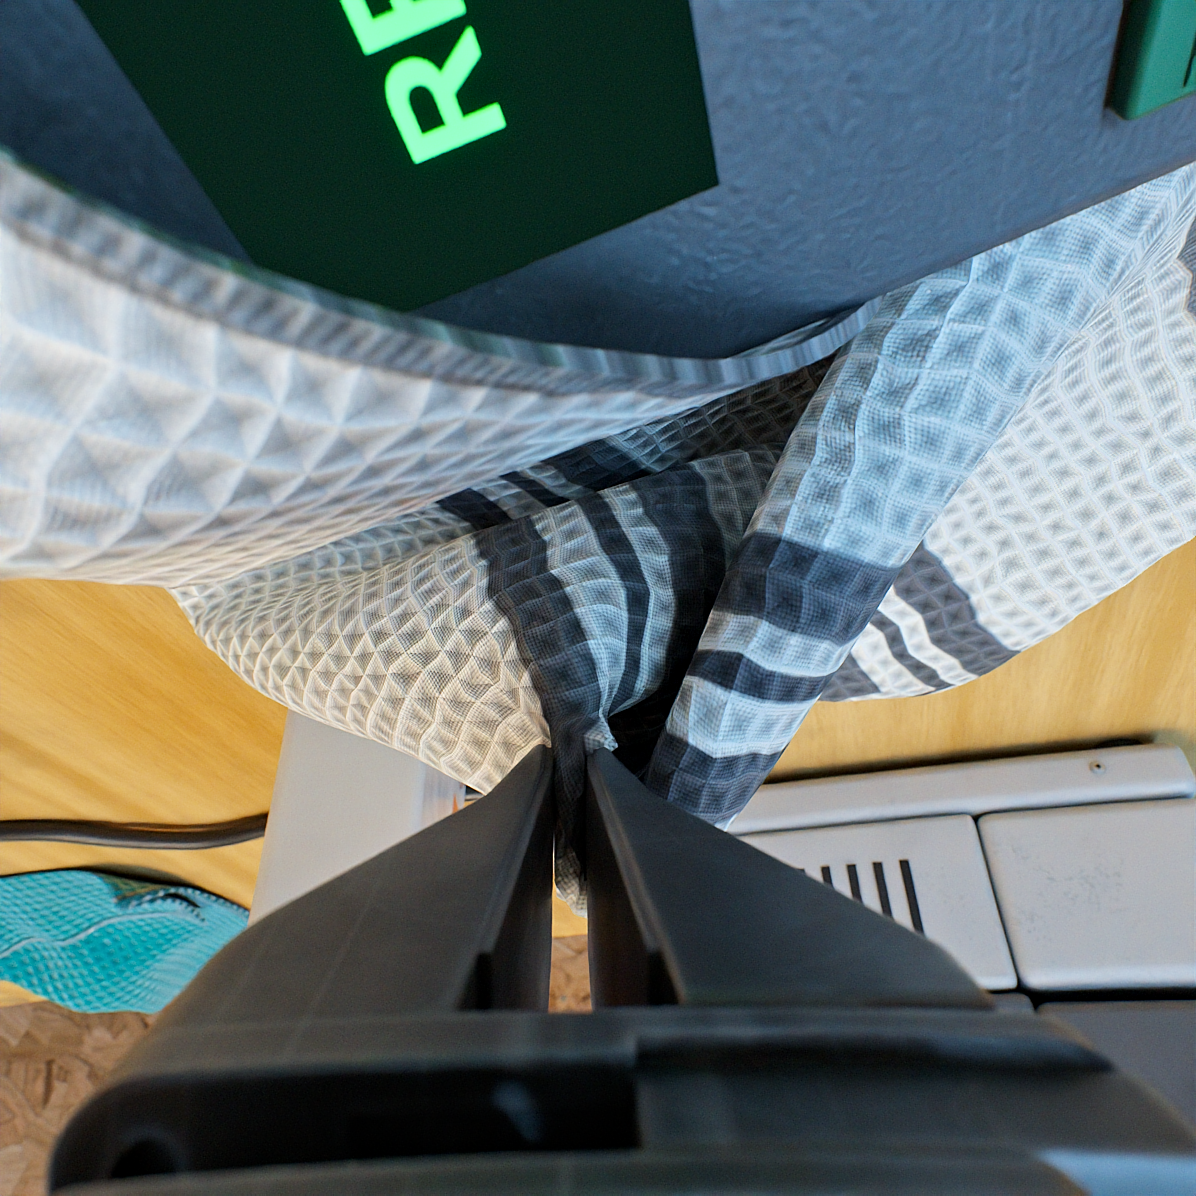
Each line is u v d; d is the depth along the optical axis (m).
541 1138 0.059
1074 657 0.280
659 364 0.085
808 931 0.074
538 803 0.110
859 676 0.245
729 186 0.094
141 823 0.367
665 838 0.096
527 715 0.143
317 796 0.214
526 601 0.146
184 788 0.343
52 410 0.060
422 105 0.082
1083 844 0.300
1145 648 0.276
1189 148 0.105
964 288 0.126
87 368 0.059
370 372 0.068
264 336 0.062
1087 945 0.286
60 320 0.057
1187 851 0.293
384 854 0.091
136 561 0.084
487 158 0.086
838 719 0.309
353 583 0.186
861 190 0.098
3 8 0.072
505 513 0.203
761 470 0.173
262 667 0.192
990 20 0.089
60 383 0.060
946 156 0.098
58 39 0.074
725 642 0.133
